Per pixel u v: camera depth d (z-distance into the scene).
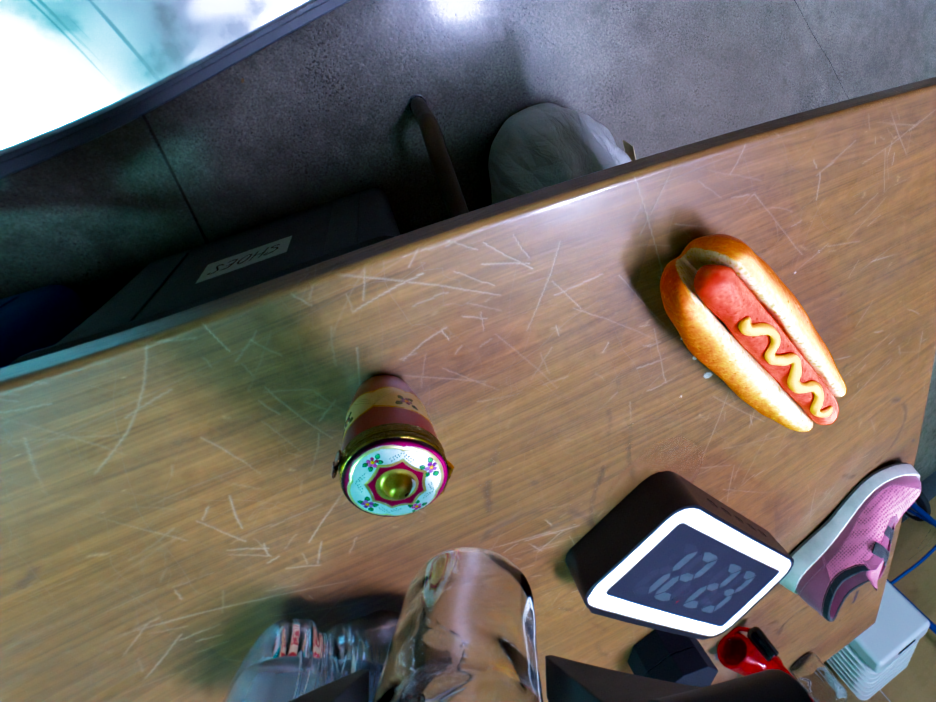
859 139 0.315
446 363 0.232
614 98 1.033
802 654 0.603
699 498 0.327
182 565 0.195
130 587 0.187
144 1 0.244
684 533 0.314
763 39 1.153
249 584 0.214
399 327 0.216
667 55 1.056
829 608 0.418
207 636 0.211
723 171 0.273
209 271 0.627
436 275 0.217
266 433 0.198
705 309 0.242
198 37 0.262
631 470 0.316
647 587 0.318
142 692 0.204
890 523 0.456
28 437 0.154
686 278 0.249
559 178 0.789
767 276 0.254
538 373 0.259
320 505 0.221
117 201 0.657
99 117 0.478
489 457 0.261
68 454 0.161
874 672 1.472
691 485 0.342
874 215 0.346
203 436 0.184
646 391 0.299
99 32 0.238
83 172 0.626
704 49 1.091
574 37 0.951
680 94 1.101
